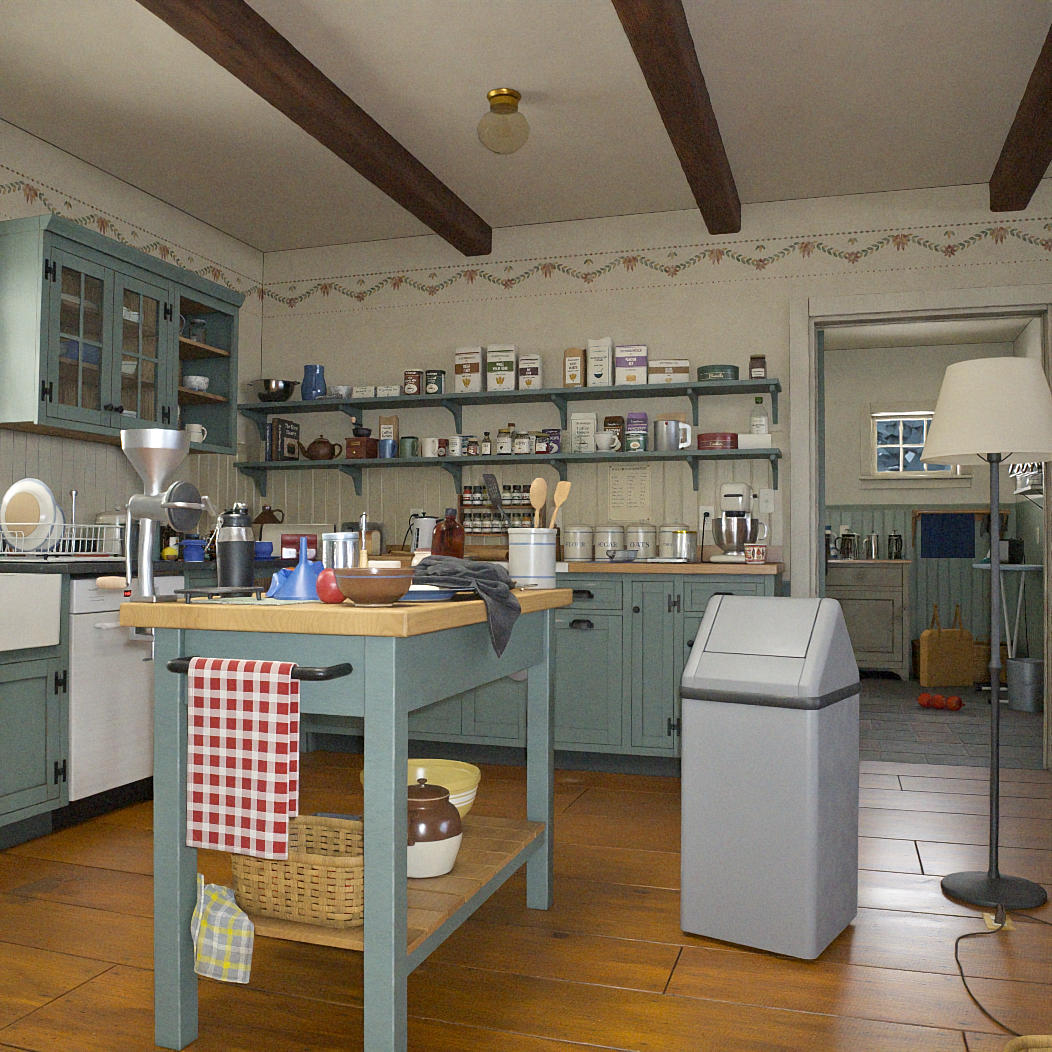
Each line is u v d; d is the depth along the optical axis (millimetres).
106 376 3841
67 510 4058
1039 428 2591
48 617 3154
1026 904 2598
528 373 4830
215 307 4526
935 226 4412
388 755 1723
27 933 2402
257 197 4621
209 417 4722
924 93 3501
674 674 4126
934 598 7791
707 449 4489
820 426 4705
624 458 4639
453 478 5099
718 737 2400
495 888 2252
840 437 8047
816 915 2268
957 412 2685
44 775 3167
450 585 2064
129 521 1932
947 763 4437
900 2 2907
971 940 2392
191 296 4355
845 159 4125
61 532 3499
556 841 3257
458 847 2203
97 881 2801
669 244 4786
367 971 1726
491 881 2227
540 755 2635
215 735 1733
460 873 2195
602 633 4232
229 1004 2049
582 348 4907
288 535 4711
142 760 3603
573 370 4761
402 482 5187
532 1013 2028
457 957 2311
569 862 3033
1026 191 4068
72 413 3666
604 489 4853
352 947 1807
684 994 2115
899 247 4458
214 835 1728
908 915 2570
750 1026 1966
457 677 2048
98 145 3993
